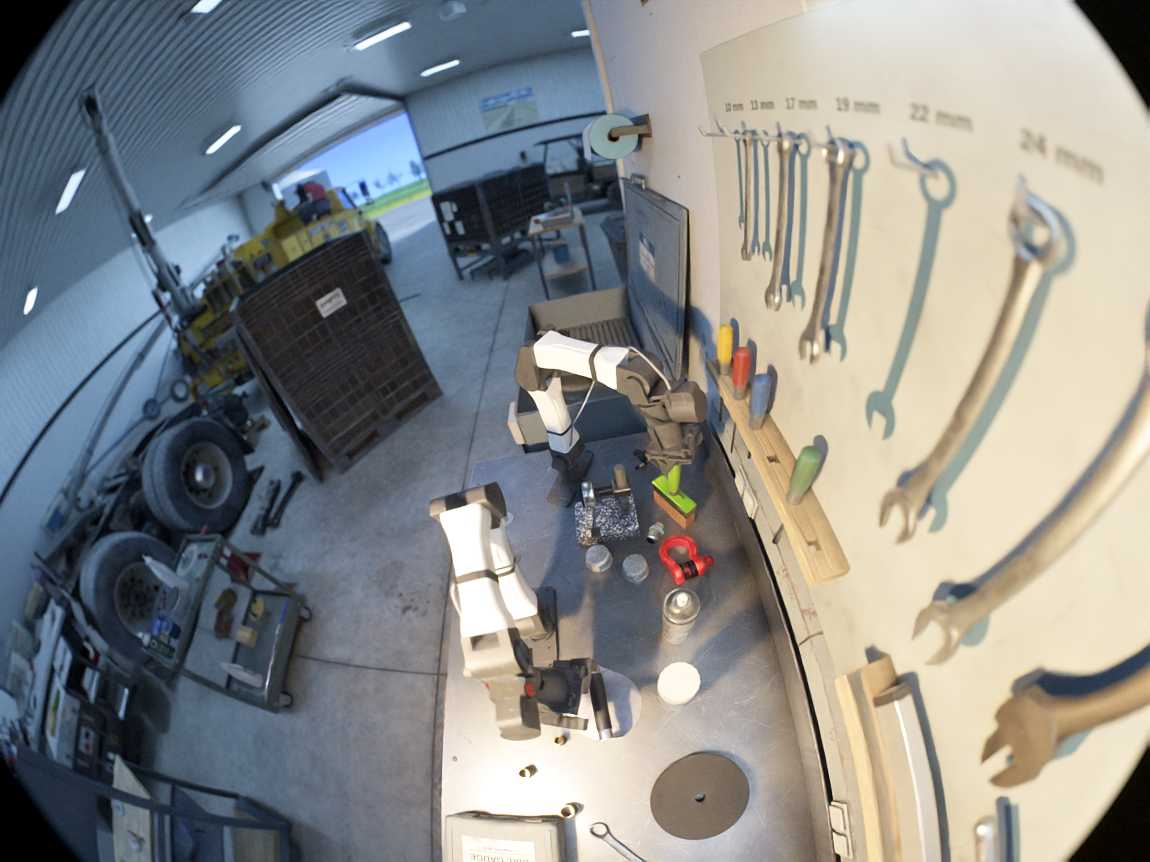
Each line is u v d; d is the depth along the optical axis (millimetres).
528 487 1073
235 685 1065
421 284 6063
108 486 1760
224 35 1522
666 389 644
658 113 784
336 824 854
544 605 716
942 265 178
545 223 3590
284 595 1694
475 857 351
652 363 633
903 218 203
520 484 1087
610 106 1278
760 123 356
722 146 490
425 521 2207
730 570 768
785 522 471
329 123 8333
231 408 3164
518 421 1275
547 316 1958
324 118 7422
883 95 153
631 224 1510
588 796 476
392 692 1425
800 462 422
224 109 3551
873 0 88
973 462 182
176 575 1034
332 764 1111
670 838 382
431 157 11885
